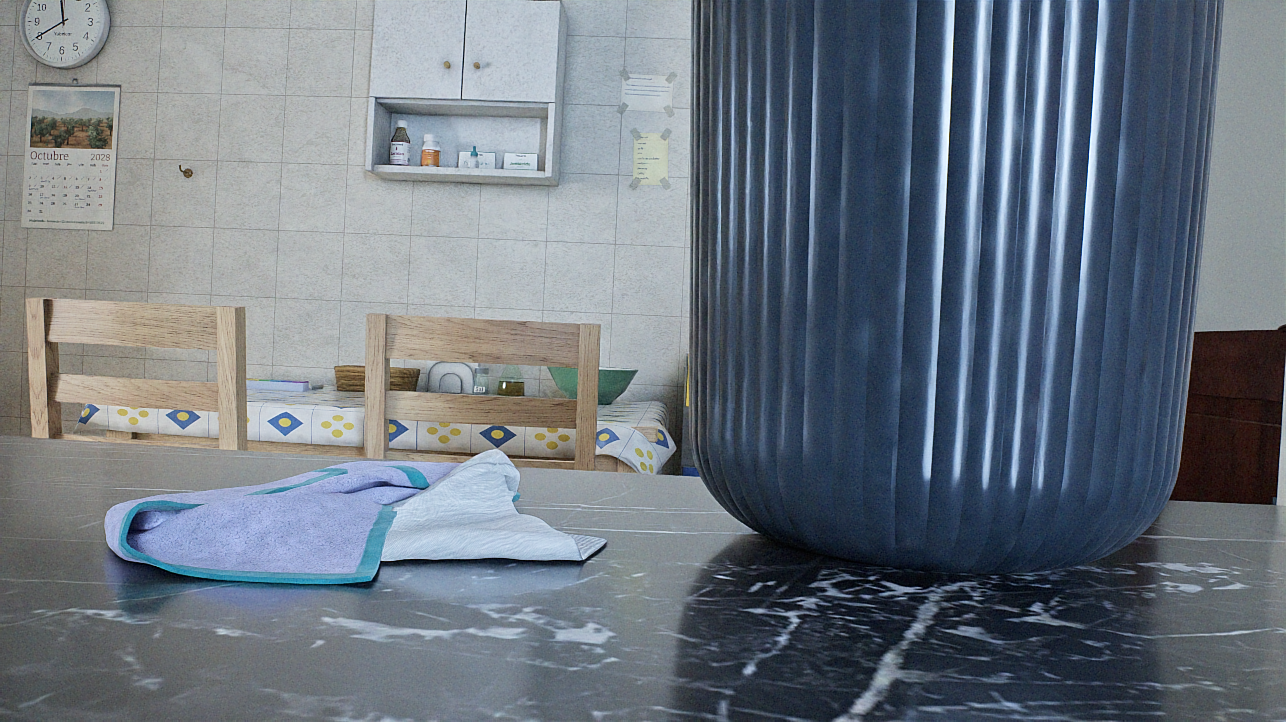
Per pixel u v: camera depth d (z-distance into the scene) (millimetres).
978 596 367
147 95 2795
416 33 2592
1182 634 323
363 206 2770
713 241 424
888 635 311
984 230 350
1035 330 351
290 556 357
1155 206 362
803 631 311
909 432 360
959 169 350
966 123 349
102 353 2812
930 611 342
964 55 348
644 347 2739
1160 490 388
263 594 321
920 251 355
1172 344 378
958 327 353
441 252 2761
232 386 1608
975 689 262
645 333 2738
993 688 264
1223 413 2263
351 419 1936
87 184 2803
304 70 2772
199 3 2783
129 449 655
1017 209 349
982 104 348
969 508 359
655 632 303
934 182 353
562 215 2744
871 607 344
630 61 2729
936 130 351
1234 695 263
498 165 2740
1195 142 376
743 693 252
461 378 2645
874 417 364
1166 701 257
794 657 284
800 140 378
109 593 310
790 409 384
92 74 2802
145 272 2803
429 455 1661
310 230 2778
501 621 306
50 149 2807
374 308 2773
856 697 253
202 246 2793
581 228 2742
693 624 313
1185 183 373
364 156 2767
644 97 2728
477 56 2585
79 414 2819
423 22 2591
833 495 377
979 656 292
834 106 368
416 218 2763
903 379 360
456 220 2758
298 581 337
